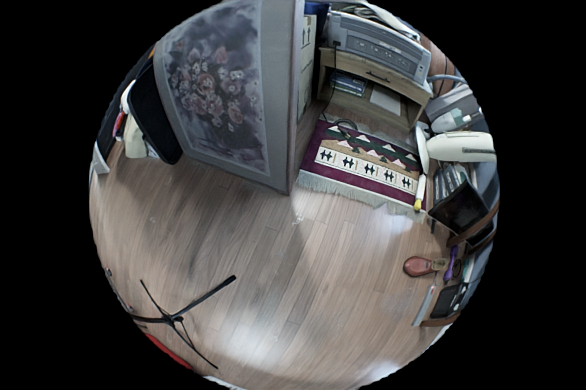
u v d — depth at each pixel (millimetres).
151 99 551
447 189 752
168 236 756
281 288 688
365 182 860
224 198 840
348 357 524
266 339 585
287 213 815
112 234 710
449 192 733
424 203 824
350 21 490
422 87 635
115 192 848
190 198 838
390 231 778
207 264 716
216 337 566
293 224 796
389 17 316
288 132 526
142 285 588
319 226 792
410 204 820
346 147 937
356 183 857
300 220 803
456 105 667
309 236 776
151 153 882
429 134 1003
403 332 548
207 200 835
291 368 504
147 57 733
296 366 512
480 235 524
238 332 592
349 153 923
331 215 812
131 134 607
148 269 669
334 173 874
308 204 831
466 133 548
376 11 309
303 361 528
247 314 634
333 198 843
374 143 958
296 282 699
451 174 704
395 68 657
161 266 689
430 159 952
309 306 656
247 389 342
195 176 887
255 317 630
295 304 660
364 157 917
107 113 572
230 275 703
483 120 455
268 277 706
